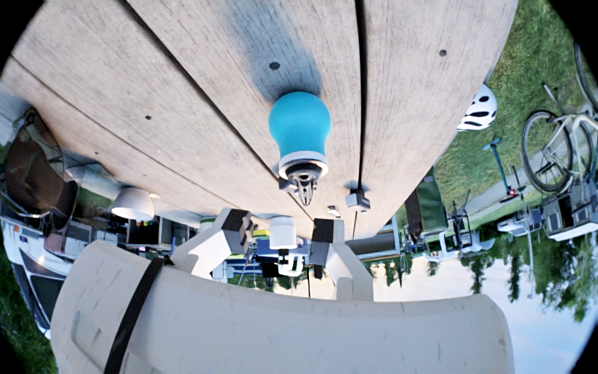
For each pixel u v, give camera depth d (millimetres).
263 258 5081
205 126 209
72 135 150
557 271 8387
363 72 169
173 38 99
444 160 1863
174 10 76
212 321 52
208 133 222
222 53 125
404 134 242
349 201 413
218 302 58
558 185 637
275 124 163
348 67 147
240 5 87
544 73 399
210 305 57
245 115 202
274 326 53
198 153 261
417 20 91
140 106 155
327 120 165
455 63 120
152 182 329
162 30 88
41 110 82
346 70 150
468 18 70
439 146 265
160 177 315
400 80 155
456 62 118
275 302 59
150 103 156
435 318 50
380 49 125
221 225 96
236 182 366
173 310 53
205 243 88
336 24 107
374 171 352
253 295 61
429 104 182
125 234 3322
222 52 124
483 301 50
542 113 665
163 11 74
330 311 57
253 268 9810
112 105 139
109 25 61
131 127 180
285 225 608
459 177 2315
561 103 491
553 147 653
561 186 598
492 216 6987
